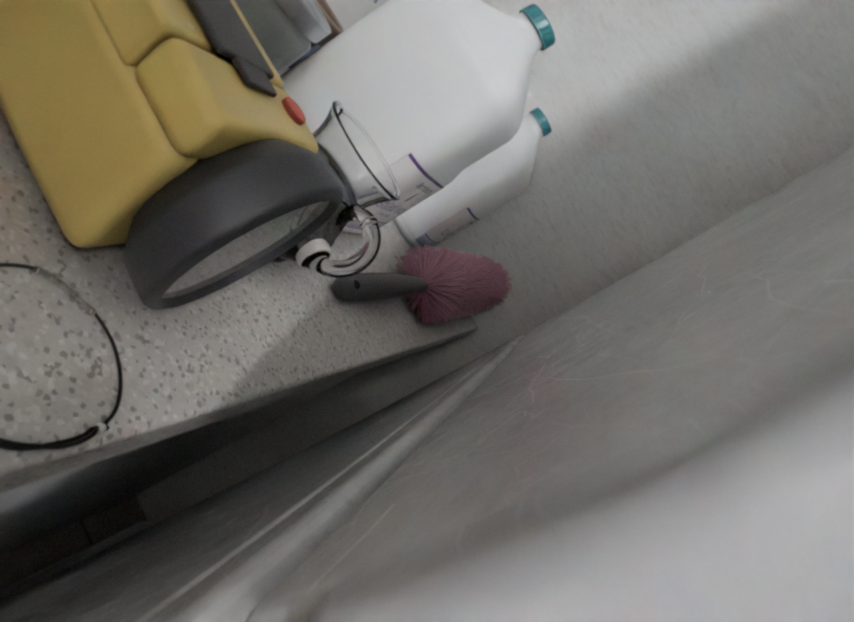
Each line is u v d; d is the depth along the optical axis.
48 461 0.126
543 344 0.254
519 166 0.661
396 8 0.383
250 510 0.186
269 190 0.160
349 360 0.342
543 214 0.841
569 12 0.825
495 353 0.521
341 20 0.574
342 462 0.194
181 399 0.185
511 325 0.856
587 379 0.092
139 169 0.149
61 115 0.150
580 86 0.823
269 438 0.975
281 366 0.262
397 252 0.626
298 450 0.959
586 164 0.823
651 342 0.091
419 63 0.380
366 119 0.393
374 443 0.206
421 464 0.098
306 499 0.139
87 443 0.138
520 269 0.852
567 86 0.829
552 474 0.050
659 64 0.789
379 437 0.225
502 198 0.691
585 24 0.819
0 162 0.153
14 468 0.114
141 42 0.141
